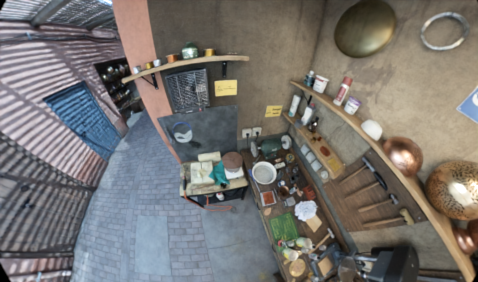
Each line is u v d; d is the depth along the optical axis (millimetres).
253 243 998
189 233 1017
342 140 529
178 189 1506
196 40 385
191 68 492
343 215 447
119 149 1862
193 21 303
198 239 976
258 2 284
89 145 969
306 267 331
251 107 822
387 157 170
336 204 532
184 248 836
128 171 1501
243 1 274
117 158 1648
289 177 881
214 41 418
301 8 305
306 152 888
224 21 345
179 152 943
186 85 545
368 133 266
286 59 582
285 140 1084
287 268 353
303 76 707
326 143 661
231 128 921
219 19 331
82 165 720
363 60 259
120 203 987
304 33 438
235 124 901
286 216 663
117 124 1940
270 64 595
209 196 1251
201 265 702
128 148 1945
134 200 1131
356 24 190
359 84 334
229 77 605
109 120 1637
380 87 225
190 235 997
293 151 1102
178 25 292
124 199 1068
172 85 505
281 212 695
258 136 1103
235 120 870
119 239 568
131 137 2255
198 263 716
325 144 653
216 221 1217
